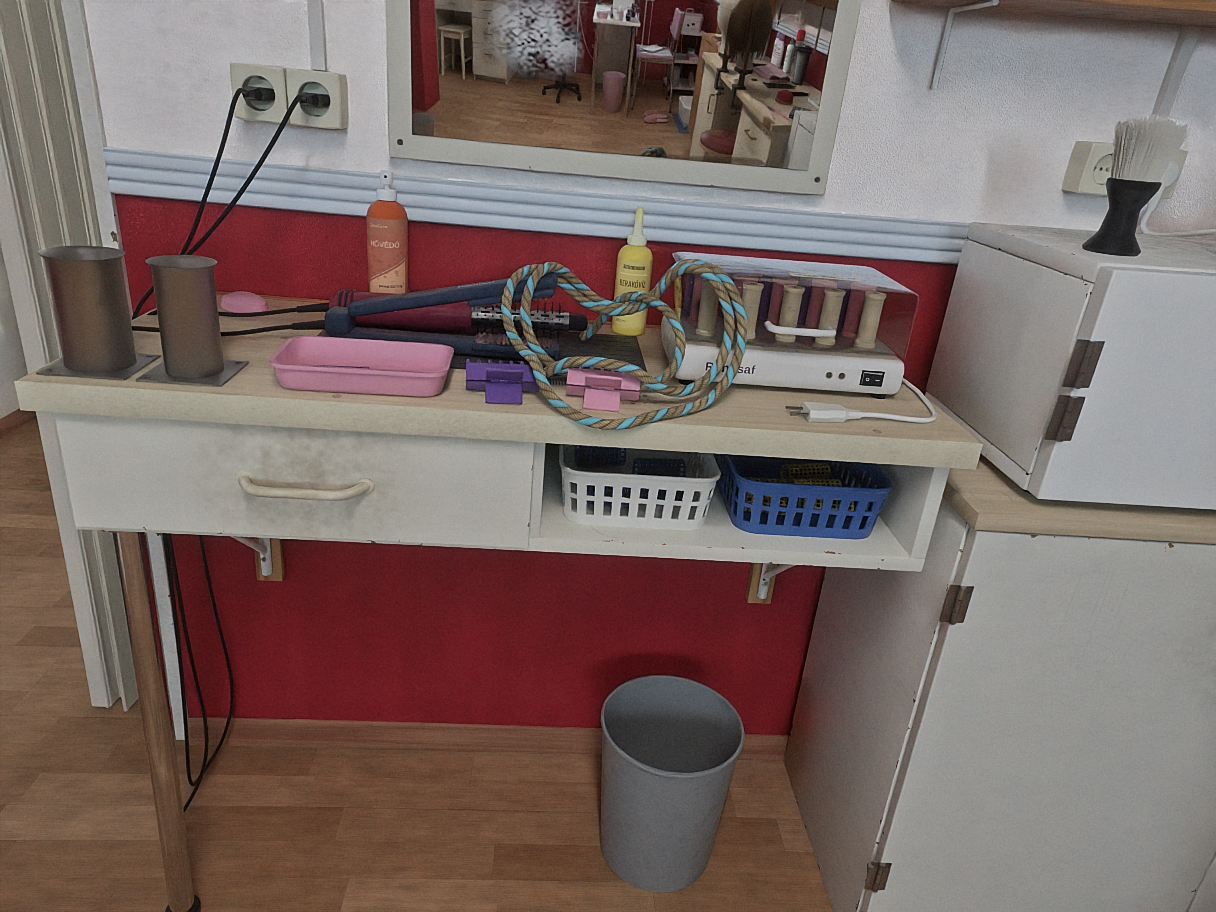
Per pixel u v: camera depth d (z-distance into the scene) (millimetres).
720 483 1079
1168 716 1040
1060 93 1123
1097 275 843
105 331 821
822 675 1366
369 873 1260
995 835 1109
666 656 1461
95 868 1236
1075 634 984
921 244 1181
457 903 1226
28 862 1238
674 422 856
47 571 1904
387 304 956
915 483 965
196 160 1094
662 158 1099
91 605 1425
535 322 1073
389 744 1486
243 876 1240
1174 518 939
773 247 1173
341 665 1436
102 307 813
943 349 1147
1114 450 897
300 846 1293
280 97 1041
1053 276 912
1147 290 828
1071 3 962
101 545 1376
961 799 1081
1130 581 958
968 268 1095
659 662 1466
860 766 1195
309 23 1035
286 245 1152
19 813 1313
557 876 1281
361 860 1279
